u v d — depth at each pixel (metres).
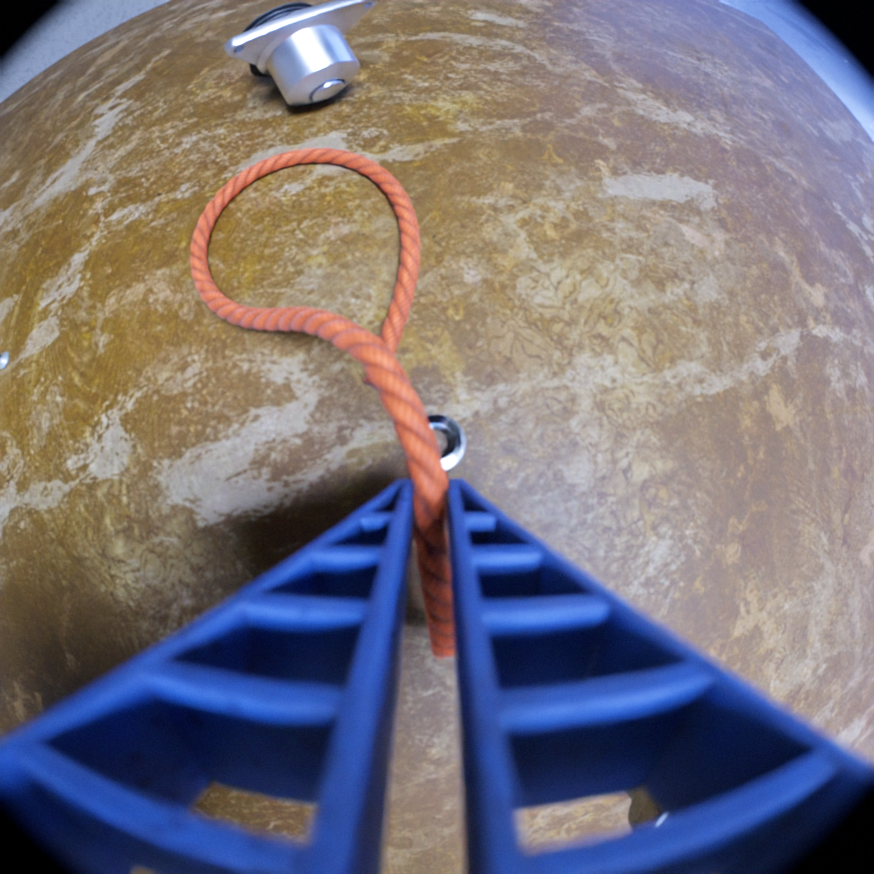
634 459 0.165
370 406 0.166
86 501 0.153
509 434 0.165
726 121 0.219
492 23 0.226
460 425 0.165
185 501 0.156
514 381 0.169
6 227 0.183
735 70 0.246
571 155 0.195
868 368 0.183
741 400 0.173
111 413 0.161
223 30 0.224
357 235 0.180
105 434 0.159
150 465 0.158
